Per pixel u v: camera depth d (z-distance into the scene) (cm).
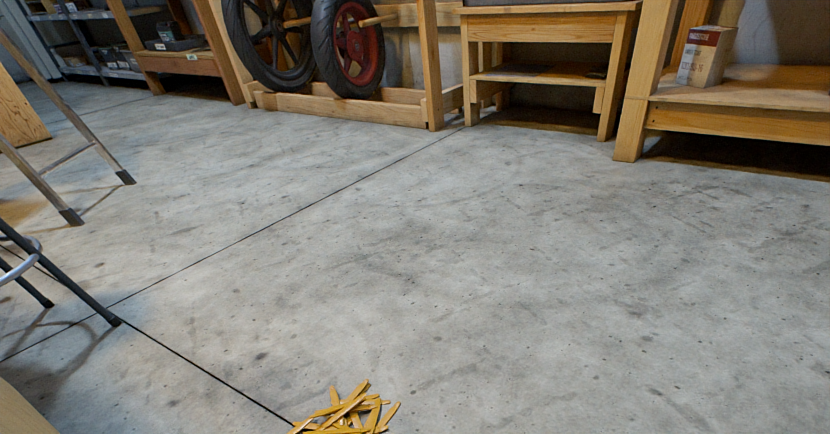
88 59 403.3
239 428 84.4
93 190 188.7
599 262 116.3
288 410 86.8
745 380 82.9
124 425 87.4
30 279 134.9
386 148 197.8
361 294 114.4
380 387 89.3
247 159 202.4
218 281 125.0
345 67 227.2
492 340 97.1
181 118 270.6
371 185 167.7
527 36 172.0
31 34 386.3
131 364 101.1
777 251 113.3
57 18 348.5
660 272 110.7
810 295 99.5
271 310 112.4
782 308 97.0
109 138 249.7
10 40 150.7
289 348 100.7
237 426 84.8
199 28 324.7
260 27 291.7
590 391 84.1
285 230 145.4
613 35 156.4
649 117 152.2
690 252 116.2
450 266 120.8
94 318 116.3
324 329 104.8
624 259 116.4
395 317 106.0
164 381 96.0
